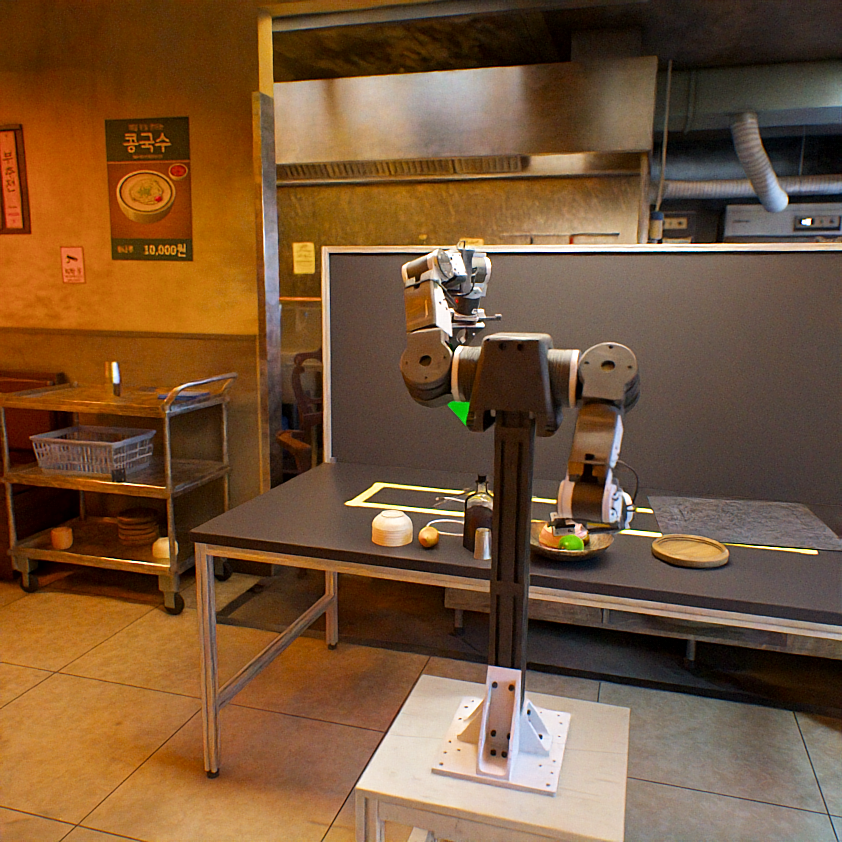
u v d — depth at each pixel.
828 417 2.190
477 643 2.853
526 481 1.304
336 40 4.097
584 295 2.343
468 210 4.822
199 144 3.224
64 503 3.670
